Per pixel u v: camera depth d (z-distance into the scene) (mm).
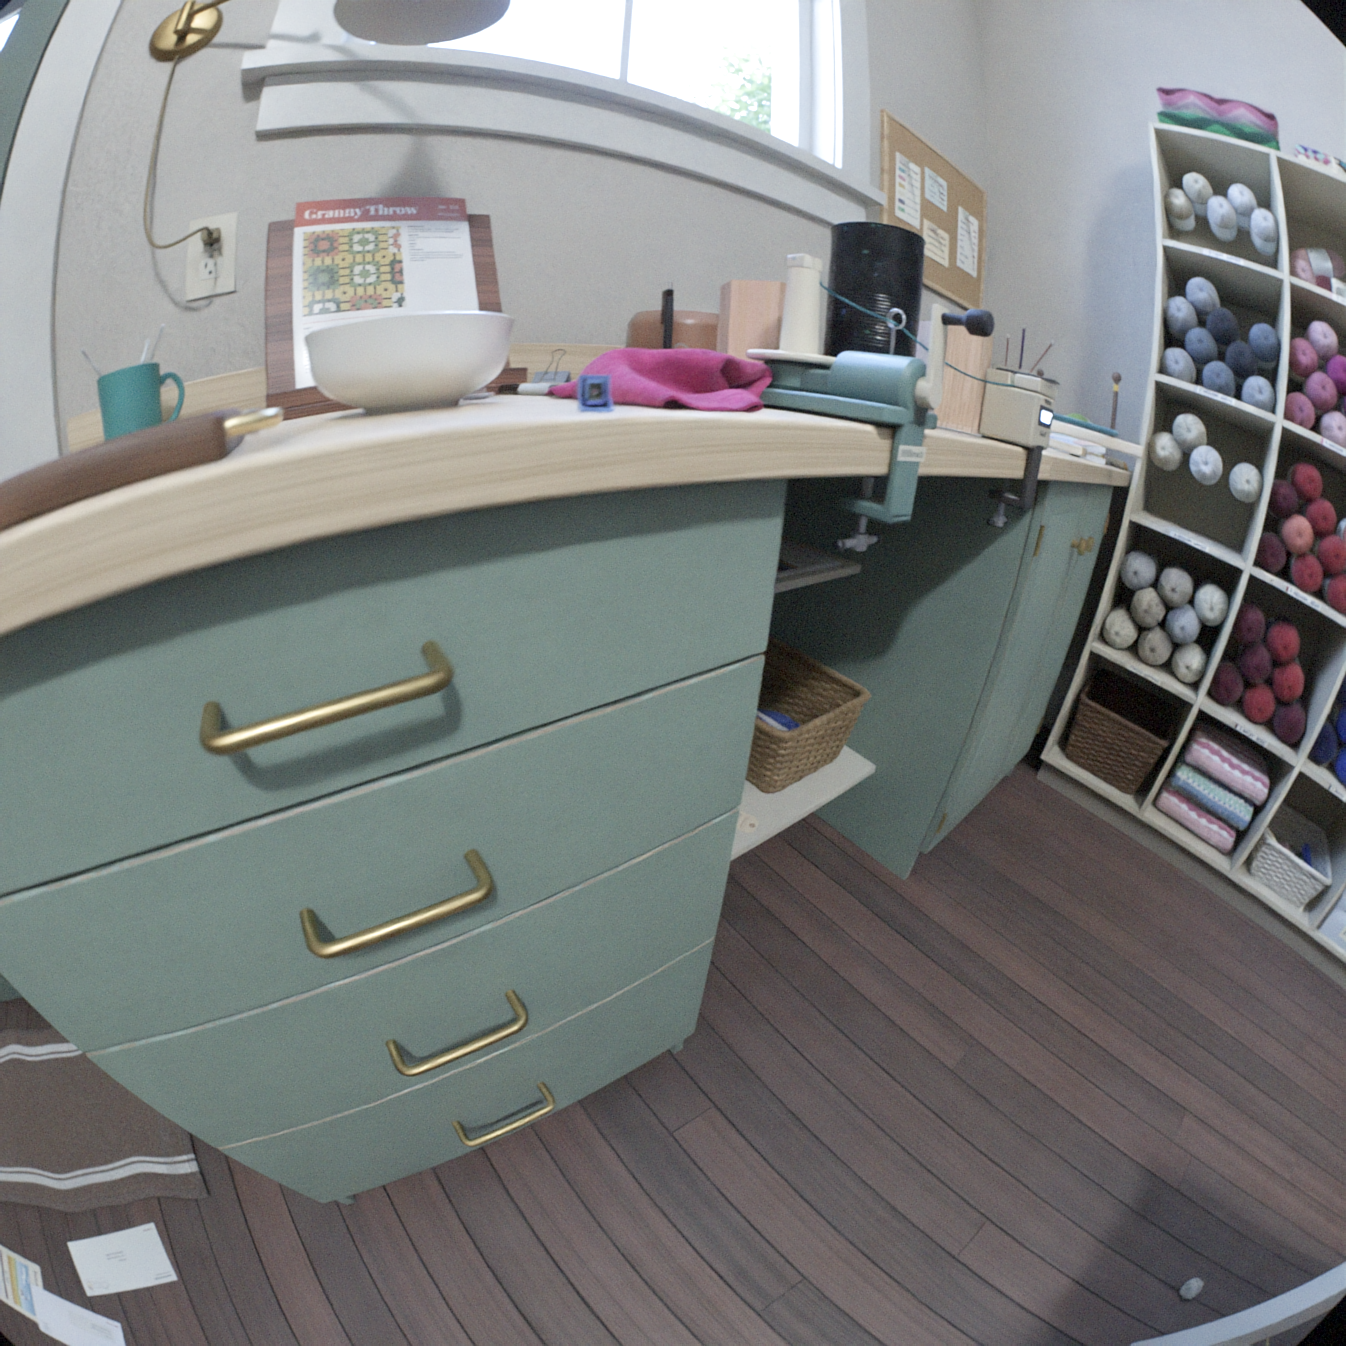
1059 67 706
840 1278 423
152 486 137
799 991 869
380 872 291
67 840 164
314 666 225
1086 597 1423
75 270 305
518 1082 495
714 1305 404
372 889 292
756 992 870
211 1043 252
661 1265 461
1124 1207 380
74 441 394
